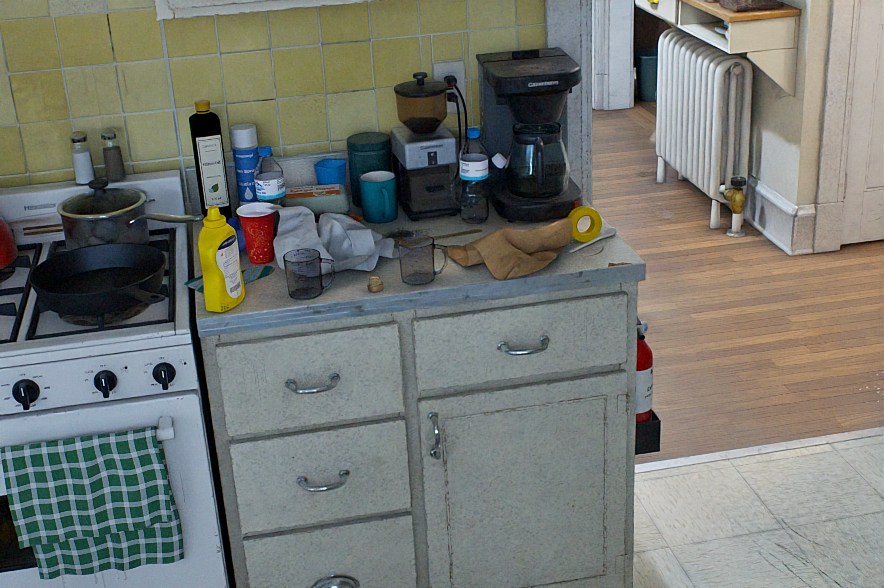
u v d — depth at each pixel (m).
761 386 3.775
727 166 4.929
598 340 2.432
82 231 2.460
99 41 2.592
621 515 2.612
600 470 2.556
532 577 2.630
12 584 2.332
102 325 2.235
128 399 2.248
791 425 3.552
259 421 2.354
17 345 2.184
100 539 2.301
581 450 2.527
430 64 2.753
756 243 4.849
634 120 6.530
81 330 2.224
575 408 2.484
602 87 6.708
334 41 2.691
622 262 2.367
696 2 4.643
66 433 2.232
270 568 2.490
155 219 2.457
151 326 2.230
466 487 2.507
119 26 2.588
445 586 2.594
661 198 5.386
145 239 2.536
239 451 2.371
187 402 2.255
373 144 2.662
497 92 2.497
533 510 2.562
